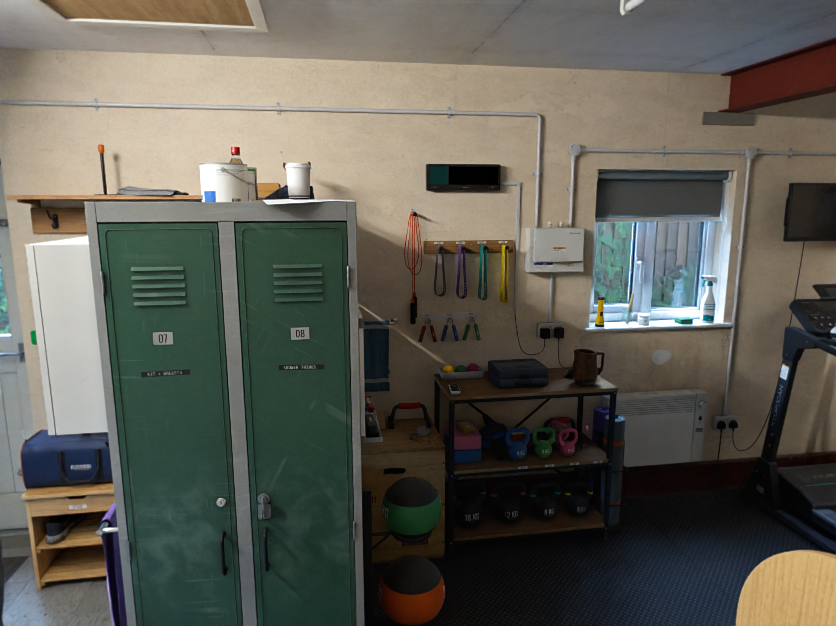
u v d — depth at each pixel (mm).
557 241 3183
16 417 3194
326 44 2651
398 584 1872
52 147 2807
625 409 3450
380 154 3058
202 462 1449
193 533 1477
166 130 2874
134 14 2204
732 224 3454
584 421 3528
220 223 1355
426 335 3273
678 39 2578
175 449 1432
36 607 2659
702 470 3689
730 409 3679
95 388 1420
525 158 3185
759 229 3488
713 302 3524
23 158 2795
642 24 2360
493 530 3096
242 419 1446
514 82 3103
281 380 1444
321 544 1539
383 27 2396
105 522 1498
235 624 1540
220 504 1472
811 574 1056
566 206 3271
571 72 3142
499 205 3208
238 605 1532
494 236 3235
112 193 2885
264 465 1476
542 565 2962
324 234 1398
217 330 1397
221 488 1468
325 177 3034
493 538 3068
